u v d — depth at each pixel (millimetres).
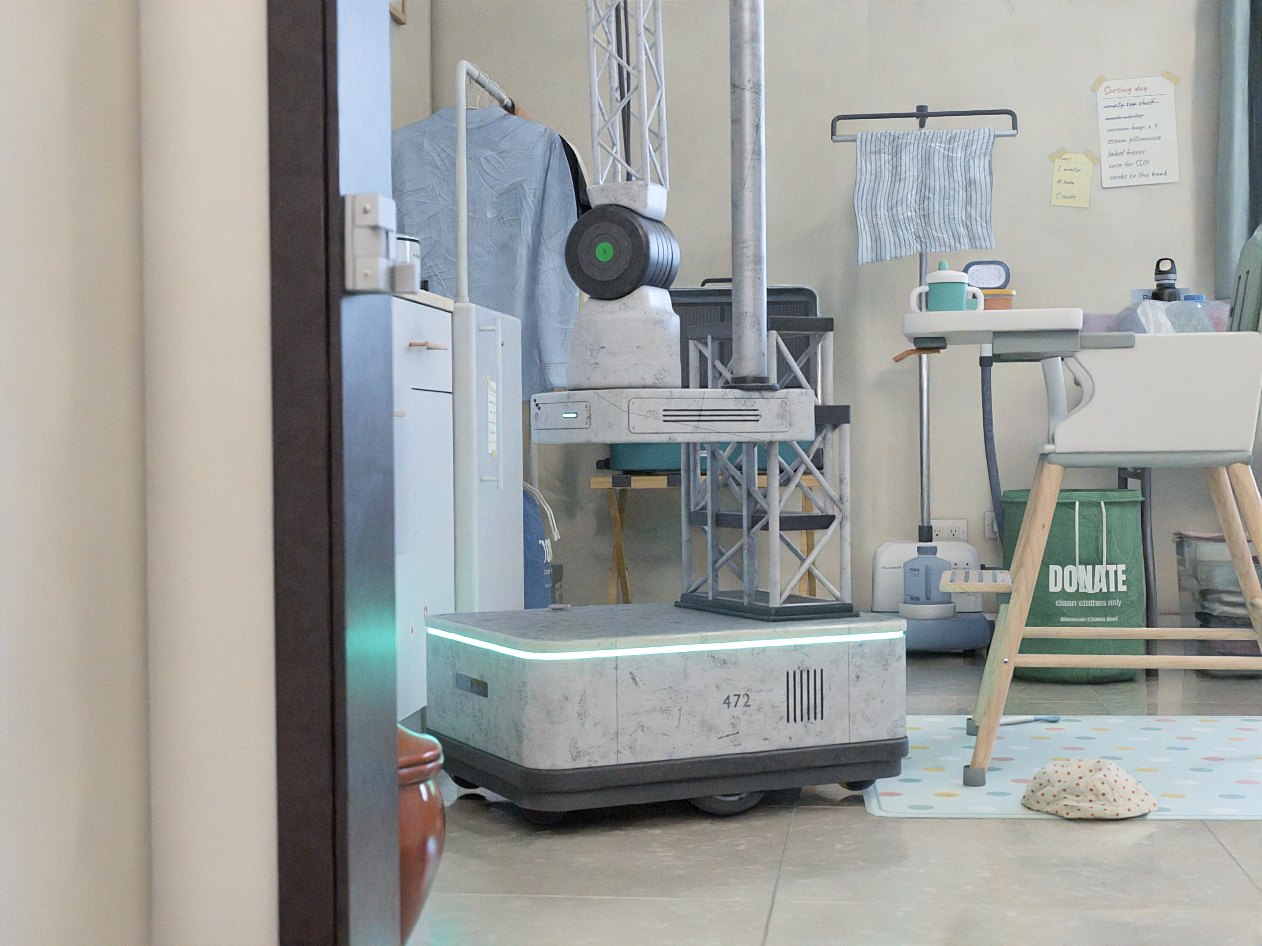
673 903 2303
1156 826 2727
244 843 1556
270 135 1532
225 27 1549
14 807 1322
